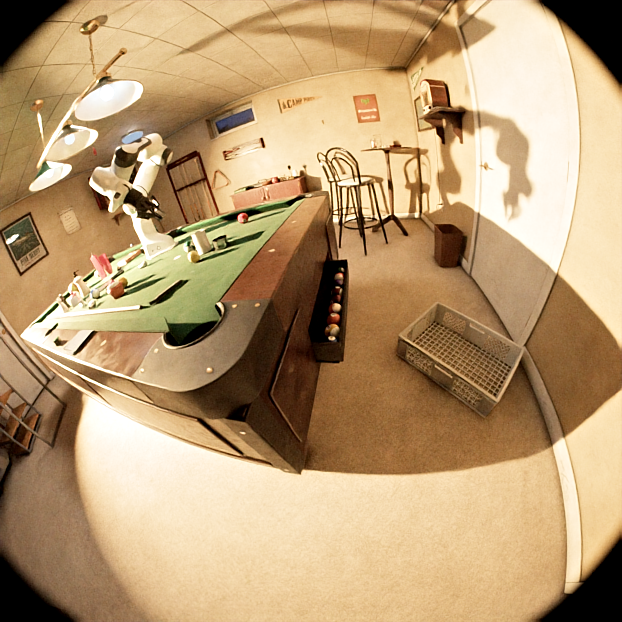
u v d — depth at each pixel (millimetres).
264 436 339
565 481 324
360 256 2209
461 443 712
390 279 1778
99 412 1207
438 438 768
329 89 1979
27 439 872
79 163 1610
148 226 1052
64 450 907
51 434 1018
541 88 264
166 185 3175
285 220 787
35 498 494
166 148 841
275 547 552
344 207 2902
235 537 591
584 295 425
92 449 941
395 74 1658
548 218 579
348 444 864
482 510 460
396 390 1016
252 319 338
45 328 699
